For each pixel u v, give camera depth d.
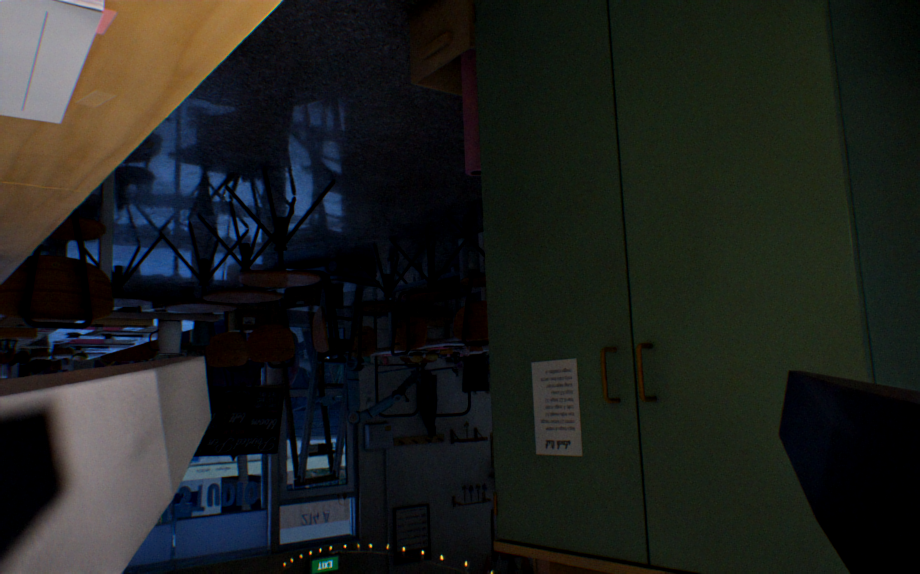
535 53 1.800
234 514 7.877
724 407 1.347
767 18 1.329
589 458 1.588
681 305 1.432
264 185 4.022
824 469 0.094
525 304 1.772
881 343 1.195
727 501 1.331
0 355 3.300
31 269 2.561
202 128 3.180
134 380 0.089
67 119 0.587
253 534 7.963
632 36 1.568
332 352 4.000
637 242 1.524
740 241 1.343
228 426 6.660
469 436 9.768
